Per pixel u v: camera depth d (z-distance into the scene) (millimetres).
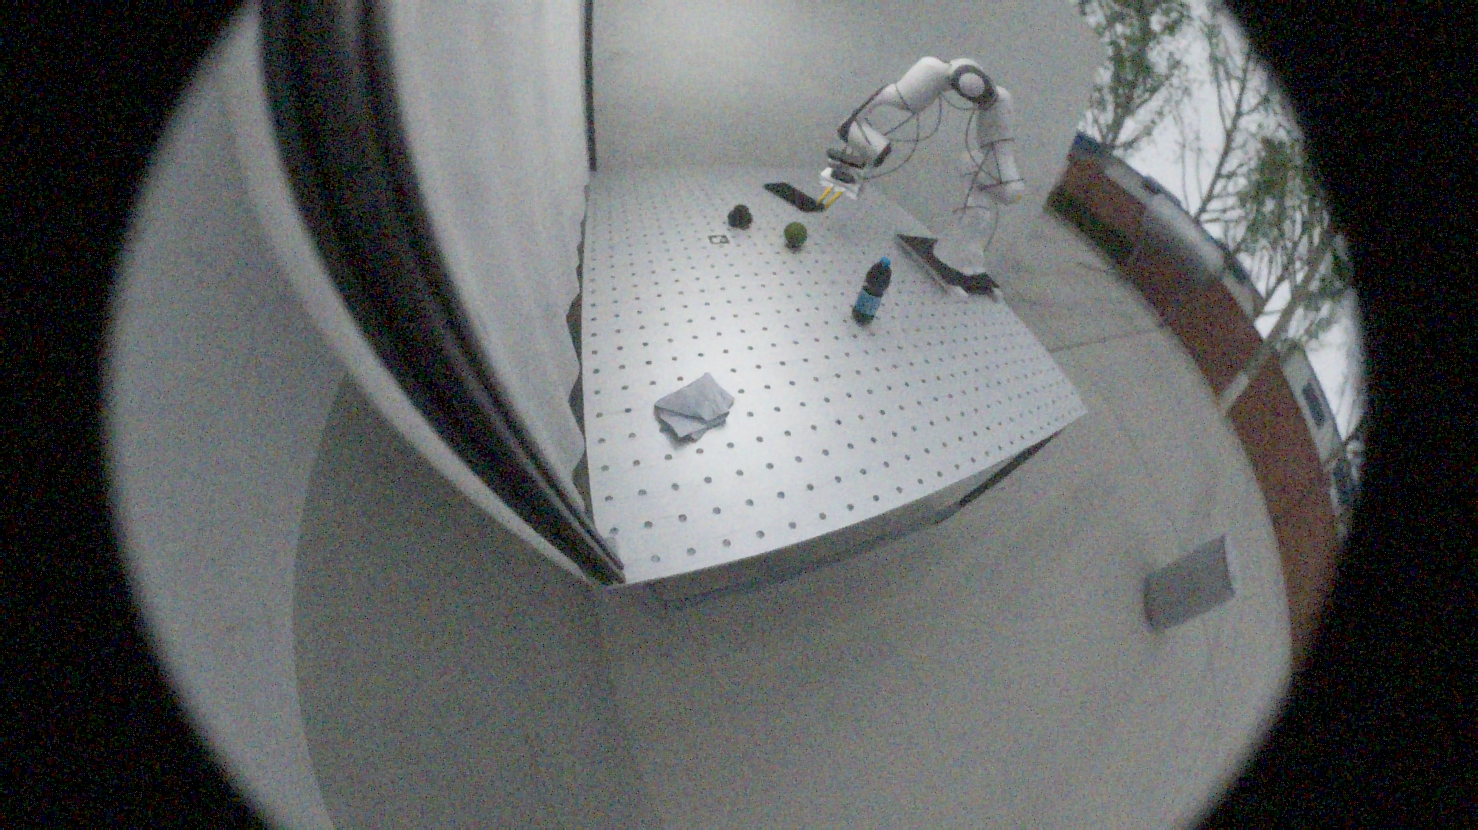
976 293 1017
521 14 243
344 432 220
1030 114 1466
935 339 819
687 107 1295
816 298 851
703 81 1207
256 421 105
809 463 575
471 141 179
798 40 1102
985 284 999
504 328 294
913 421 651
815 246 1022
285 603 92
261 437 109
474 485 199
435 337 91
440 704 220
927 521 1241
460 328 111
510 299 294
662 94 1213
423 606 277
